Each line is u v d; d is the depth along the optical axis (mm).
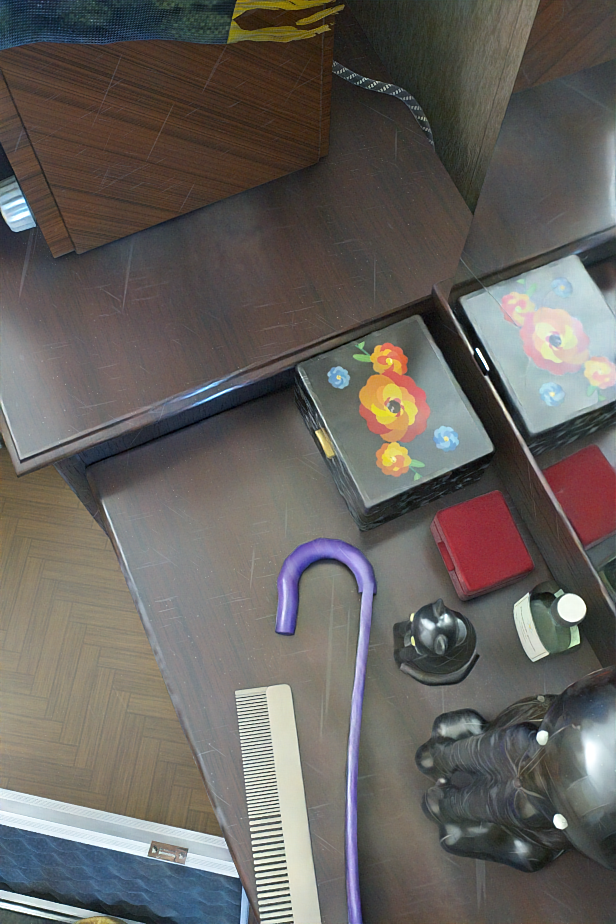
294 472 620
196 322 594
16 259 609
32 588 1173
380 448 565
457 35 659
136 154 535
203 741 561
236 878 804
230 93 524
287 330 592
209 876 793
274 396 638
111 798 1088
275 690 568
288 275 606
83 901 970
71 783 1094
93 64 462
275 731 560
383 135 644
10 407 573
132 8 432
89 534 1197
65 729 1115
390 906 530
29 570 1181
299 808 545
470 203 750
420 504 602
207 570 597
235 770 555
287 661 577
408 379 581
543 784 322
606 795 304
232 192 609
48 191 531
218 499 613
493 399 571
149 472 619
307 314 596
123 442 616
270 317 595
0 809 768
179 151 549
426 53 718
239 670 575
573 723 319
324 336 591
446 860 539
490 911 529
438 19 677
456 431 569
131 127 514
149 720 1119
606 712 315
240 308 597
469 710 552
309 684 573
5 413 572
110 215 575
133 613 1163
